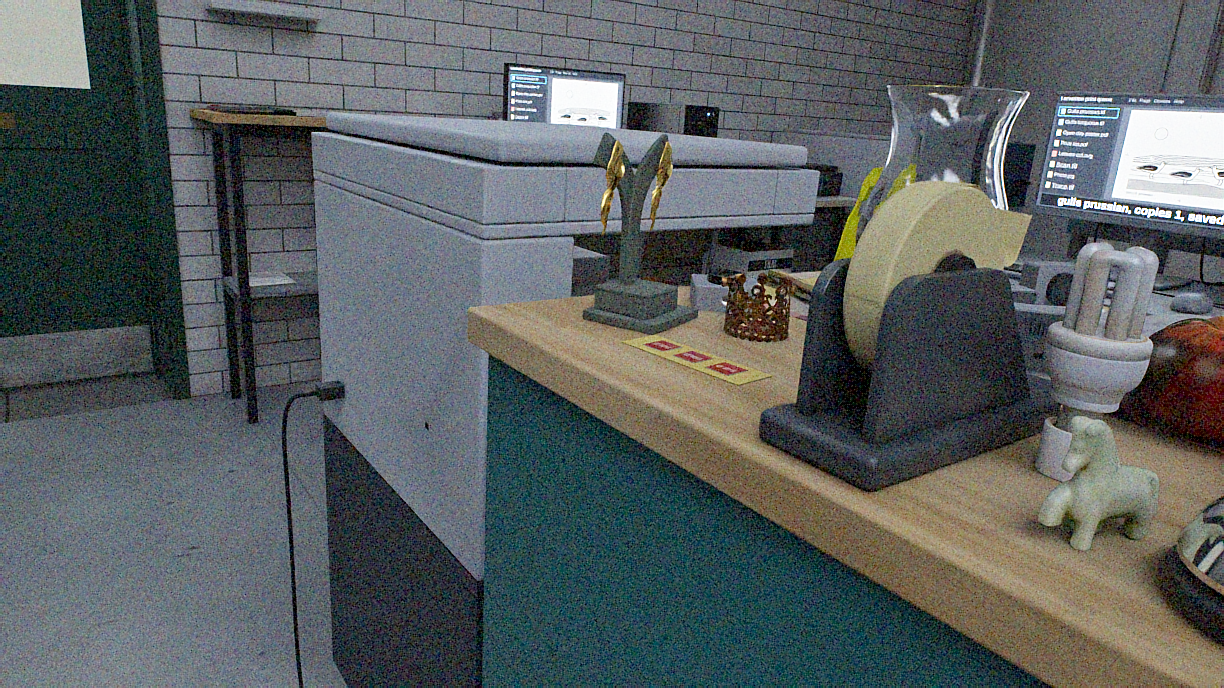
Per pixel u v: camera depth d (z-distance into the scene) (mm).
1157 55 4167
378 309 1066
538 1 3242
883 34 4488
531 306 670
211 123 2609
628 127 3386
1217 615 271
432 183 877
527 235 822
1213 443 456
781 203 1026
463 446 890
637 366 531
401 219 963
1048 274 753
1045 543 334
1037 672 294
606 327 620
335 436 1303
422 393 972
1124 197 2038
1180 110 1919
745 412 460
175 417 2689
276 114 2548
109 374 2973
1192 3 4019
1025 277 766
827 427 396
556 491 610
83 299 2874
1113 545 336
